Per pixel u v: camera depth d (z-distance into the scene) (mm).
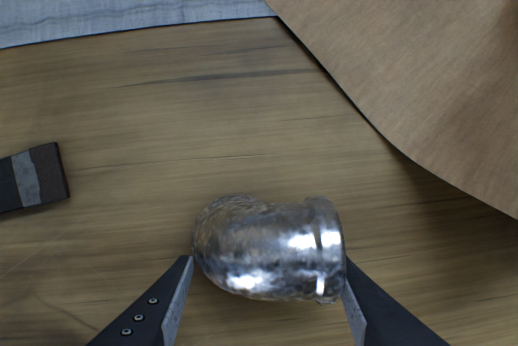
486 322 193
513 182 136
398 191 187
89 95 175
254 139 182
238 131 181
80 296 178
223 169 181
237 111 181
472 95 173
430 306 190
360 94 182
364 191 186
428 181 188
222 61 179
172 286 136
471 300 192
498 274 193
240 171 181
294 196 184
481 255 192
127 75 176
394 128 183
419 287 190
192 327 182
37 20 171
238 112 181
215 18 177
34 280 176
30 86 173
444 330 191
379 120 183
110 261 178
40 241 176
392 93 183
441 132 175
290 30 181
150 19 175
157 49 177
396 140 182
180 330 182
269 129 182
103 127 176
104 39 175
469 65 181
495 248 192
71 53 174
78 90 175
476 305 192
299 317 186
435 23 181
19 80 173
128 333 106
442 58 185
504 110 153
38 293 176
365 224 187
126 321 113
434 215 189
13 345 176
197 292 182
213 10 177
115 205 178
